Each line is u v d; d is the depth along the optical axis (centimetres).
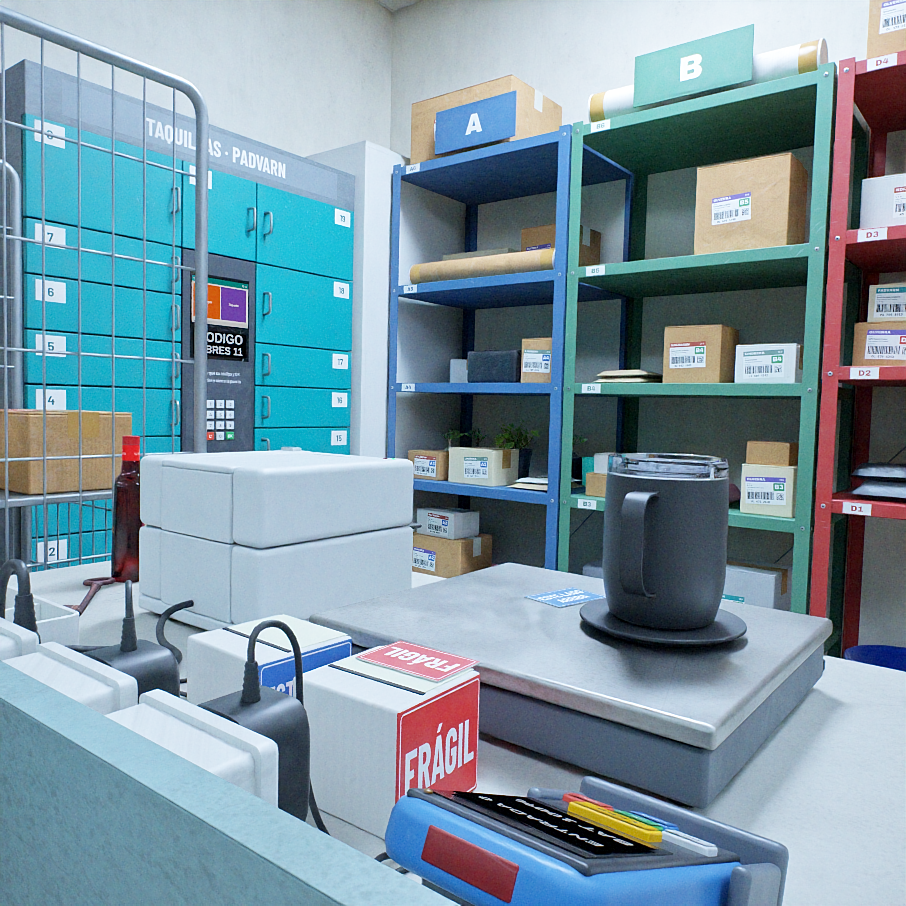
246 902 20.5
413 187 279.3
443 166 253.7
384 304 270.6
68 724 27.6
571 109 275.1
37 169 179.2
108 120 191.7
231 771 27.5
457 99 252.8
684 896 25.0
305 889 18.9
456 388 253.1
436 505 300.2
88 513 193.3
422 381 289.3
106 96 191.0
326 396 254.8
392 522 79.8
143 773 24.2
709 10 243.7
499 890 20.9
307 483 70.2
